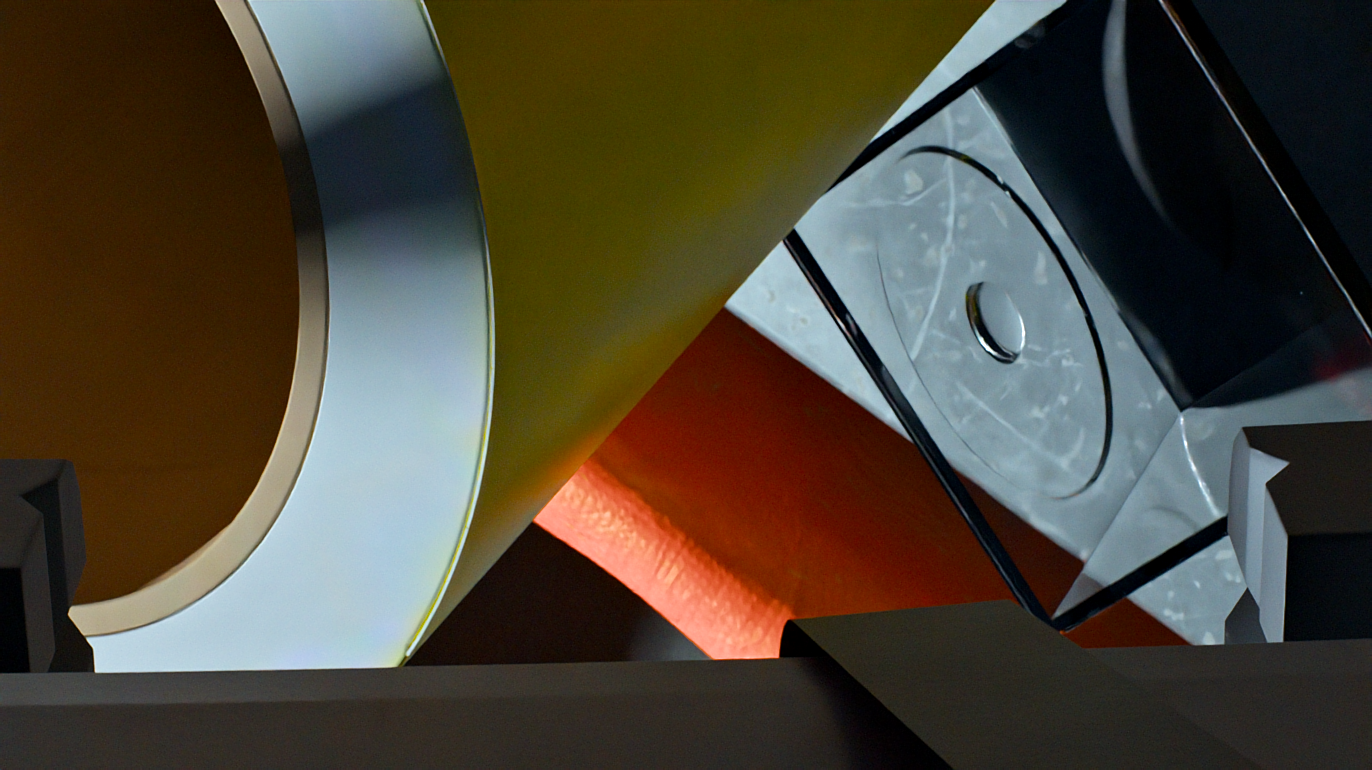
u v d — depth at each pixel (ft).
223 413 1.221
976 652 0.418
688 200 1.119
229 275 1.301
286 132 1.003
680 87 1.094
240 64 1.388
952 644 0.424
